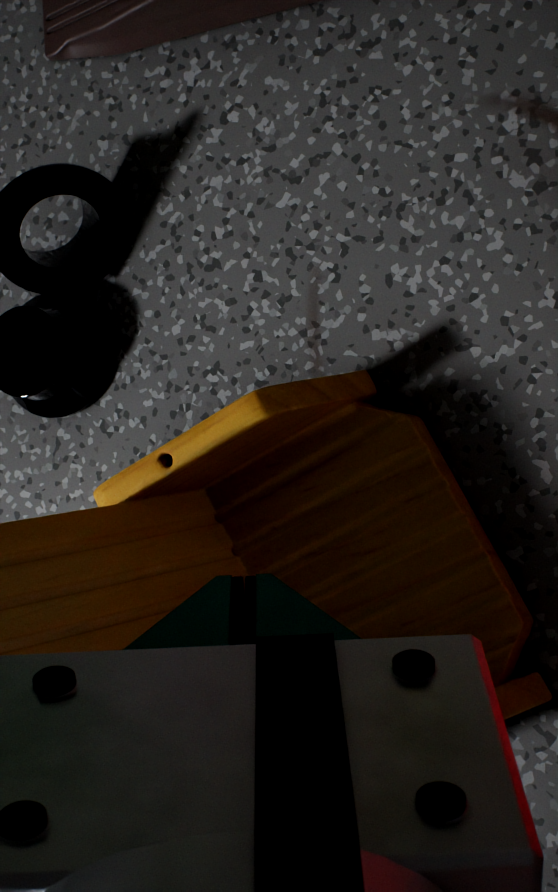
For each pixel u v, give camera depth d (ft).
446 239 1.125
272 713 0.575
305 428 1.159
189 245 1.261
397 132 1.149
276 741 0.551
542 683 1.068
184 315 1.263
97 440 1.316
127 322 1.298
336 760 0.535
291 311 1.202
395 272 1.149
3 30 1.385
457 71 1.121
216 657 0.640
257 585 0.814
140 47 1.285
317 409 1.118
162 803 0.544
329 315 1.182
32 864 0.514
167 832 0.528
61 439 1.340
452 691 0.607
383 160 1.156
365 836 0.521
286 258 1.206
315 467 1.158
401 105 1.148
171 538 1.161
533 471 1.083
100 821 0.536
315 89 1.192
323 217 1.186
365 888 0.479
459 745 0.571
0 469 1.382
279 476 1.176
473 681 0.614
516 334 1.092
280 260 1.209
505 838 0.517
